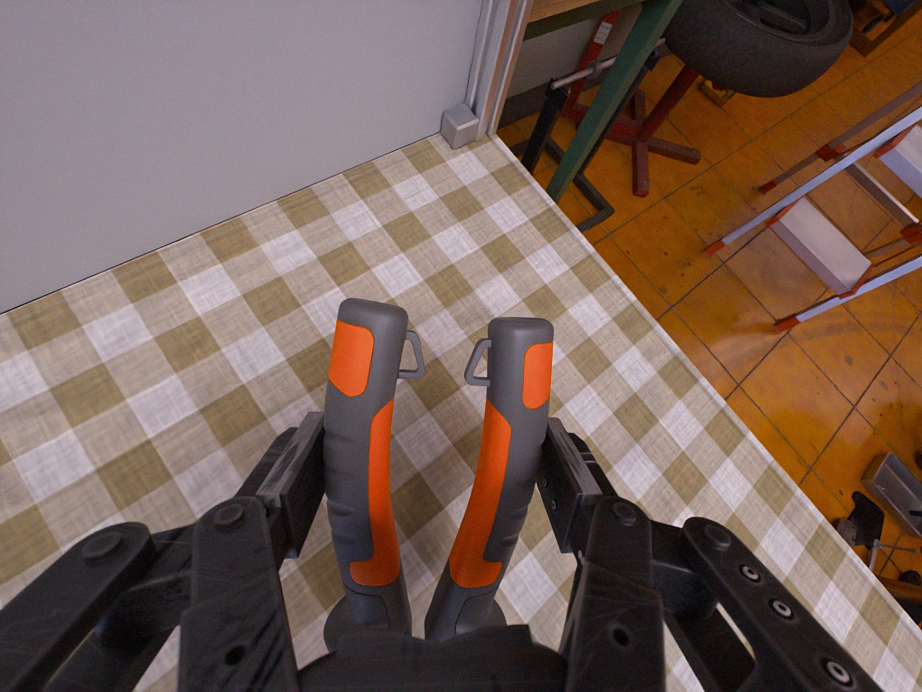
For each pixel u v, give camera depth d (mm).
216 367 173
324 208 210
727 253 1280
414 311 202
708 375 1106
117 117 130
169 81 131
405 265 209
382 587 105
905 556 1053
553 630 168
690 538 73
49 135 123
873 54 1963
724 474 210
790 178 1488
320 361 183
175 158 154
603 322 225
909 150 840
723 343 1155
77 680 59
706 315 1175
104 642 63
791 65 825
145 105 132
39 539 142
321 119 181
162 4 114
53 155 128
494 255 224
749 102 1589
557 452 98
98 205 150
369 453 95
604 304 229
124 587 58
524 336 92
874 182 1145
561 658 53
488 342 99
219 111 149
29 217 138
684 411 218
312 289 194
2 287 153
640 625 52
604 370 215
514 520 105
